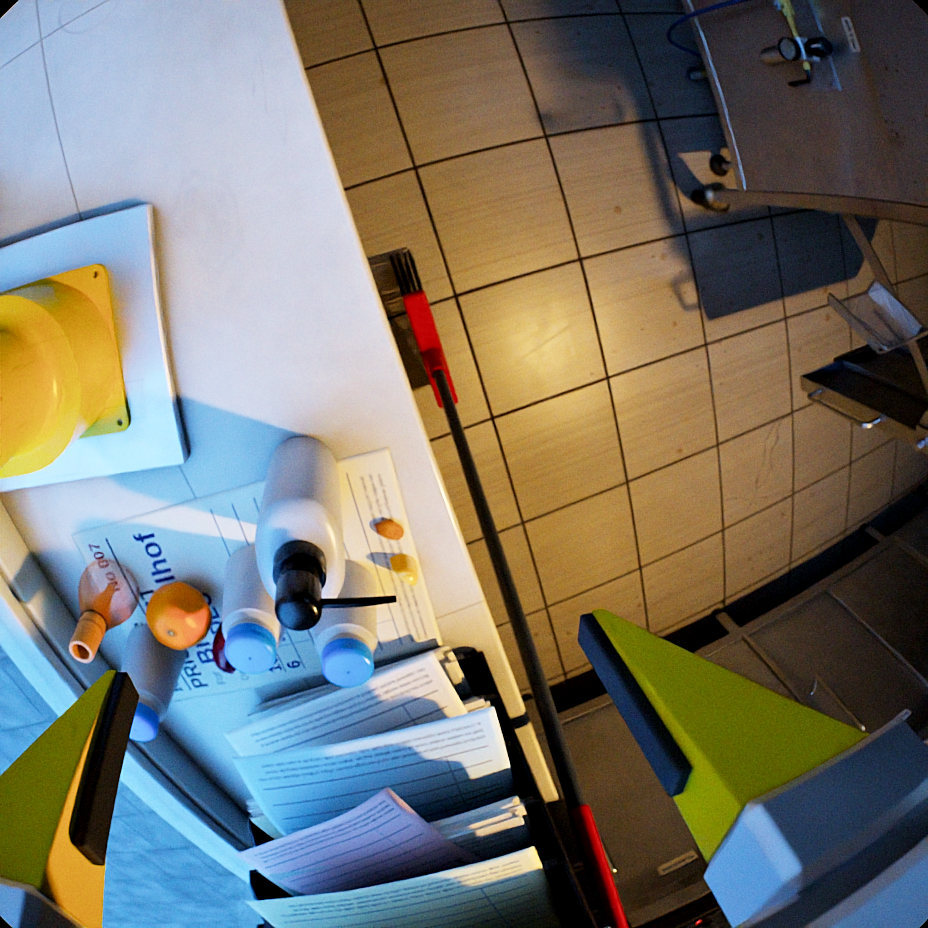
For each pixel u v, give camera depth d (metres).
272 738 0.454
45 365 0.282
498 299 1.249
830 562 1.892
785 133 0.794
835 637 1.487
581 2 0.984
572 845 0.639
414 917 0.326
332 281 0.395
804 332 1.459
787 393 1.527
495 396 1.338
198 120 0.322
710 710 0.059
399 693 0.463
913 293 1.506
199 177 0.341
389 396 0.439
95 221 0.321
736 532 1.687
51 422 0.299
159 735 0.511
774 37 0.668
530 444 1.406
